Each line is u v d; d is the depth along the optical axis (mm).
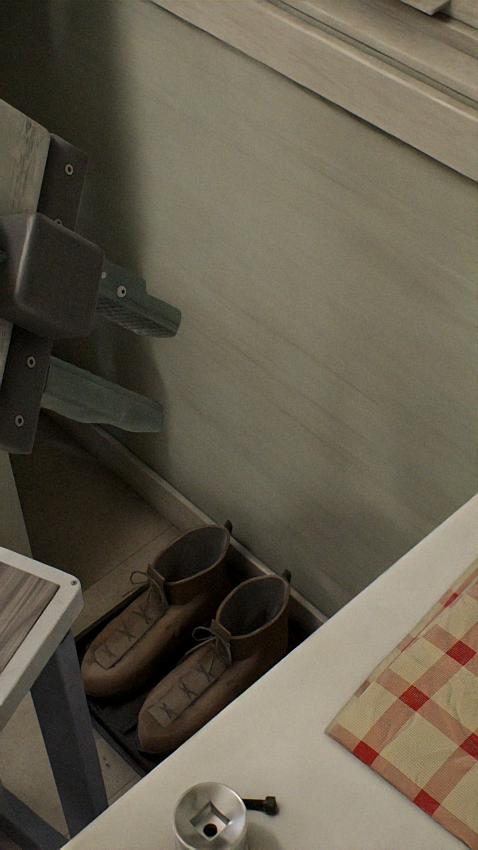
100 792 1295
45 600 993
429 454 1425
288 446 1666
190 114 1421
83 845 764
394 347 1365
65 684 1105
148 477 2059
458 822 766
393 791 785
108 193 1667
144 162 1554
